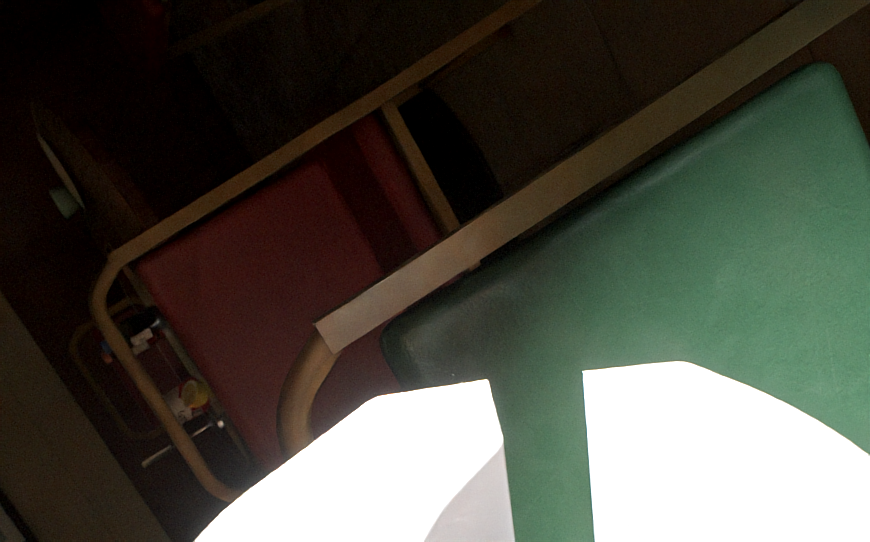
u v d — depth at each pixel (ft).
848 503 0.346
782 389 2.691
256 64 12.569
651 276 2.592
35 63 14.402
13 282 14.530
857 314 2.680
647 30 6.373
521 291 2.556
